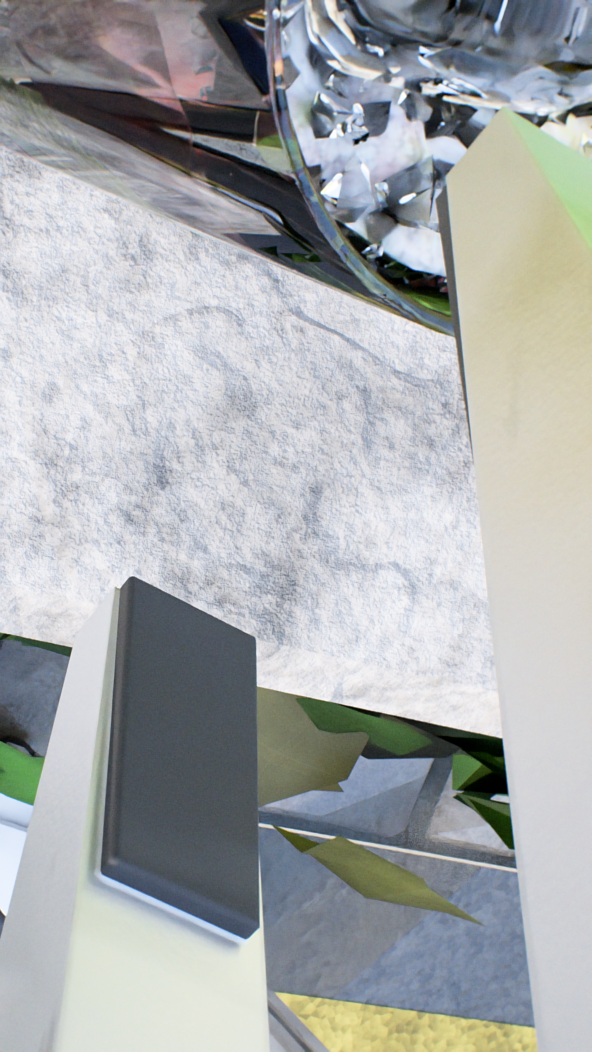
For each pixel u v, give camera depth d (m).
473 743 0.500
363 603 0.387
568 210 0.124
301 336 0.364
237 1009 0.144
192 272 0.351
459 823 1.656
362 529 0.382
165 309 0.352
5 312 0.340
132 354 0.352
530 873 0.092
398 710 0.408
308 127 0.192
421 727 0.482
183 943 0.145
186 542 0.368
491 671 0.405
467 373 0.125
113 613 0.167
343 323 0.366
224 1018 0.143
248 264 0.355
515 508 0.110
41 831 0.156
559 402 0.112
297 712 0.444
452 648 0.399
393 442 0.379
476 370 0.124
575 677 0.096
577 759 0.093
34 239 0.338
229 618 0.377
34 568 0.357
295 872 1.604
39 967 0.142
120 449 0.357
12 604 0.361
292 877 1.604
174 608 0.169
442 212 0.144
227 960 0.147
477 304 0.129
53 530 0.356
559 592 0.101
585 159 0.143
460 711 0.411
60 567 0.359
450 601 0.395
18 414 0.347
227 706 0.164
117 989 0.139
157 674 0.161
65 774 0.157
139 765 0.152
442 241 0.141
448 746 0.475
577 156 0.142
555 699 0.097
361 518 0.381
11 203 0.334
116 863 0.144
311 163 0.193
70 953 0.138
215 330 0.357
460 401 0.382
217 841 0.152
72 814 0.151
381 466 0.379
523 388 0.117
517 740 0.098
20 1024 0.140
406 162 0.195
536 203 0.128
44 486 0.353
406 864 1.647
